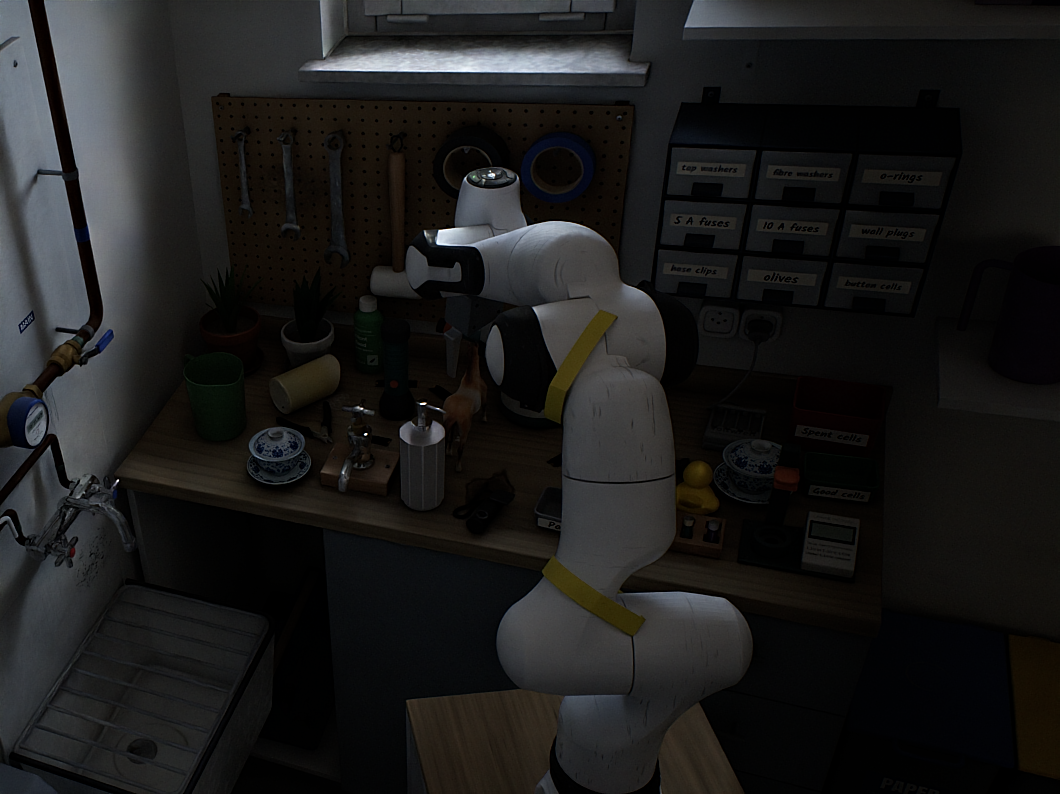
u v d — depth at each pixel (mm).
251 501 2052
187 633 2313
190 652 2340
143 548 2318
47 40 1645
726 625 1207
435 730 1621
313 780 2597
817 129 1671
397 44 2042
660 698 1238
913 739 1912
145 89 2099
